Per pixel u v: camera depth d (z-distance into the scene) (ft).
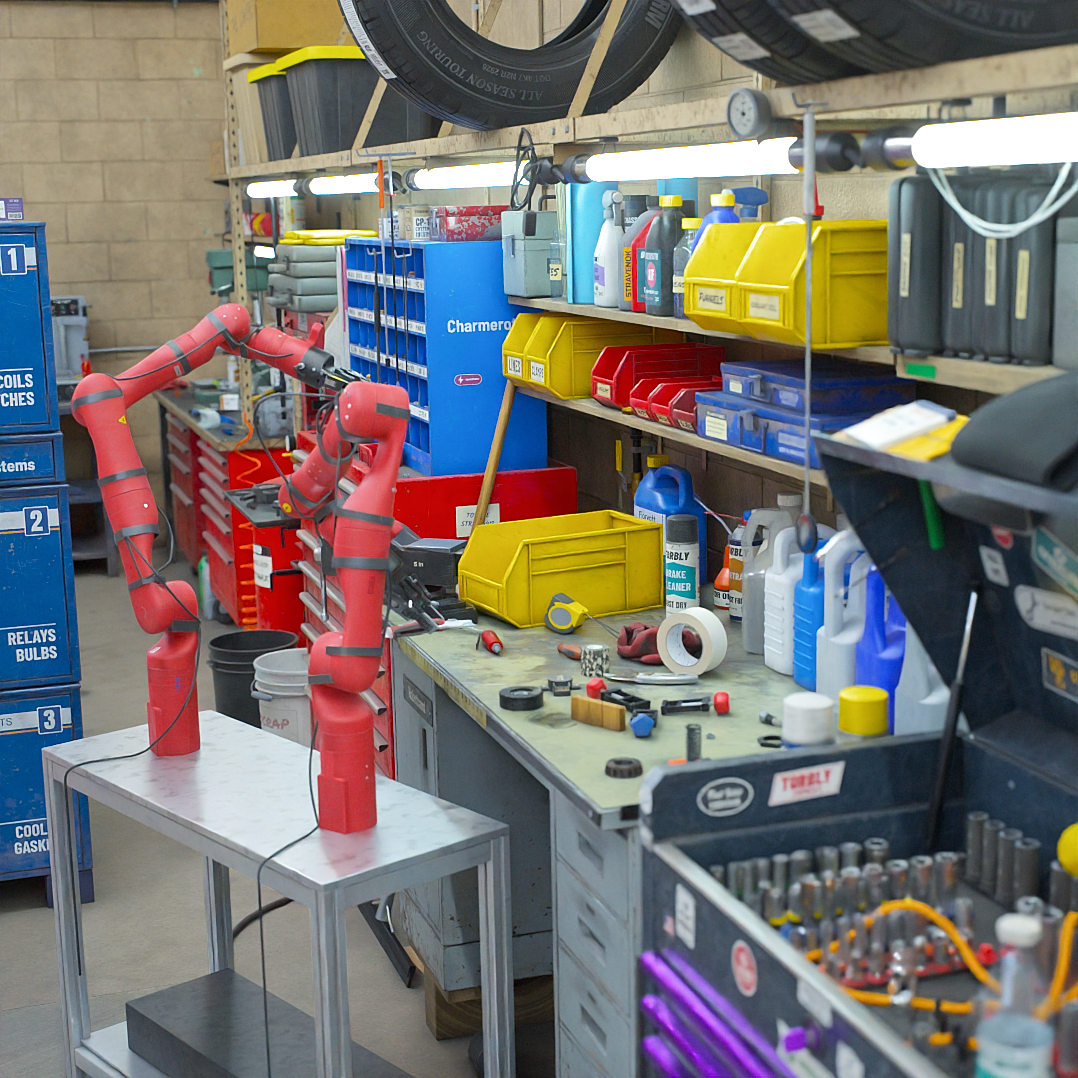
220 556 23.797
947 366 8.043
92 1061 11.594
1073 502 5.354
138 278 30.497
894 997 5.972
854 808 7.322
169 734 11.221
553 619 11.616
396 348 14.669
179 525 28.543
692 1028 6.812
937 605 7.255
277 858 9.449
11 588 14.733
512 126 12.309
